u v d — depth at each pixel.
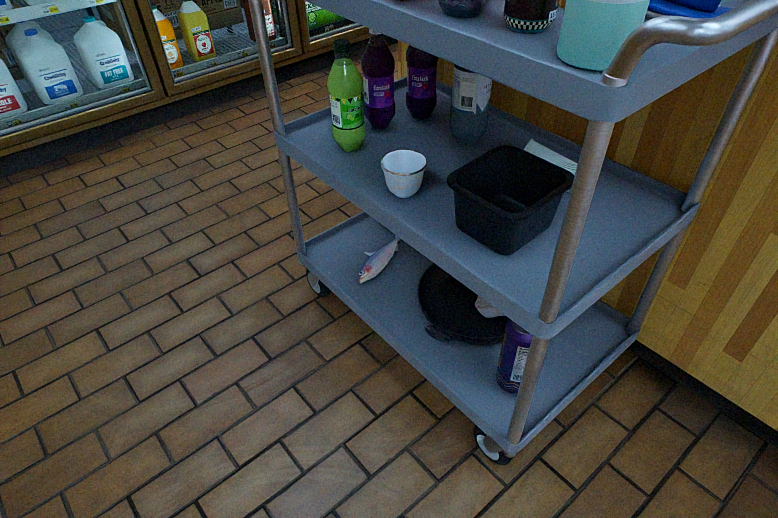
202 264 1.617
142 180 1.957
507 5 0.663
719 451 1.152
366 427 1.206
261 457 1.159
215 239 1.703
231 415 1.235
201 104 2.340
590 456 1.148
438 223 0.949
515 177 0.961
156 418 1.234
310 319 1.447
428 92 1.174
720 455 1.146
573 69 0.590
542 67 0.555
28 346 1.397
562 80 0.543
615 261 0.869
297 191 1.890
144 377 1.318
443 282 1.324
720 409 1.221
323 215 1.785
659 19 0.458
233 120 2.283
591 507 1.069
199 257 1.640
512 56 0.577
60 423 1.229
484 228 0.871
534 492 1.093
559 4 0.746
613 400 1.247
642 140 1.009
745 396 1.096
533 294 0.818
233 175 1.972
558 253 0.664
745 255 0.960
